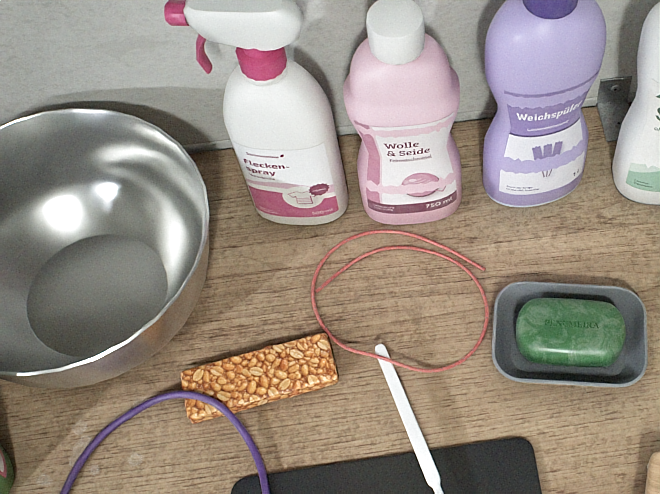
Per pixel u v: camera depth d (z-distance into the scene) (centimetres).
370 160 79.6
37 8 73.4
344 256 85.5
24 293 82.3
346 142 91.5
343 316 82.7
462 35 83.2
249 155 77.6
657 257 86.0
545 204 88.5
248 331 81.9
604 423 78.5
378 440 77.5
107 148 82.0
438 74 71.6
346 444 77.3
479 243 86.4
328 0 77.3
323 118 75.3
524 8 69.8
